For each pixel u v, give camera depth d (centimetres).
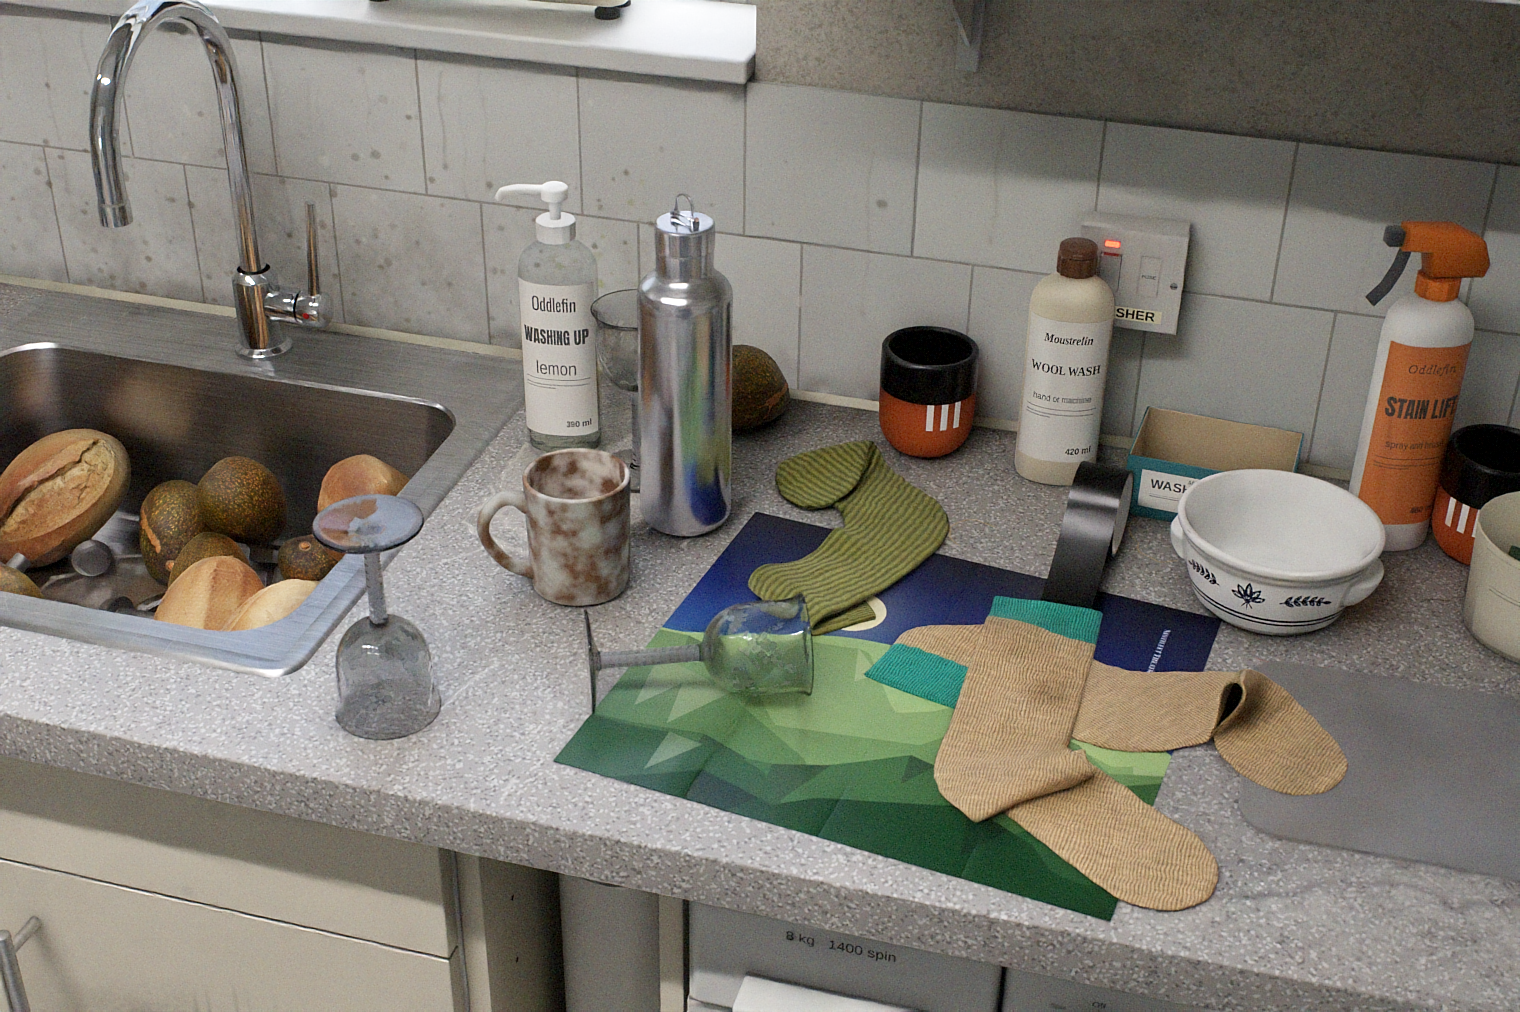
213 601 155.4
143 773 129.6
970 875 118.0
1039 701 132.4
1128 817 122.5
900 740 129.4
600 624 140.7
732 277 167.7
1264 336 156.9
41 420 180.8
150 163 178.5
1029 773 123.7
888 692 134.0
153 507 172.8
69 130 179.1
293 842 134.9
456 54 164.1
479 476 158.8
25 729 130.6
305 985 142.6
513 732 129.6
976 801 122.3
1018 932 115.2
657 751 127.9
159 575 172.4
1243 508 148.0
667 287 140.4
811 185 161.2
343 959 139.9
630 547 149.8
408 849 132.1
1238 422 157.7
